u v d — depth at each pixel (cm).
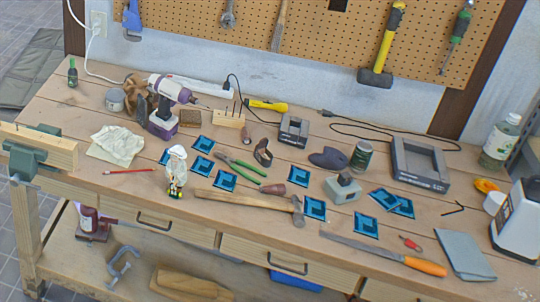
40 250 185.2
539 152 145.2
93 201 152.6
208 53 180.3
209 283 171.8
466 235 127.1
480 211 135.6
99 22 188.3
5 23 392.7
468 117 156.6
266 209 134.6
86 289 178.4
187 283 171.6
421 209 135.8
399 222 131.7
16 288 197.0
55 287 197.6
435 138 161.3
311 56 163.9
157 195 138.1
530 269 120.2
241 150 154.9
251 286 176.5
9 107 294.7
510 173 160.4
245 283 177.5
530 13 137.1
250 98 179.1
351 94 167.7
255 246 134.2
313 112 172.7
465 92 153.2
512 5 137.3
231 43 172.3
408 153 152.4
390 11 148.0
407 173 142.0
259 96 181.2
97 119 166.7
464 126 158.4
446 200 138.8
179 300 169.9
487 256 123.1
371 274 120.5
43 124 153.7
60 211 207.4
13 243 215.1
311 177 145.4
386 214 134.0
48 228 198.1
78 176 143.7
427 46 149.0
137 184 141.5
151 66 192.2
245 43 170.4
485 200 136.6
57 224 198.1
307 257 125.4
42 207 232.7
